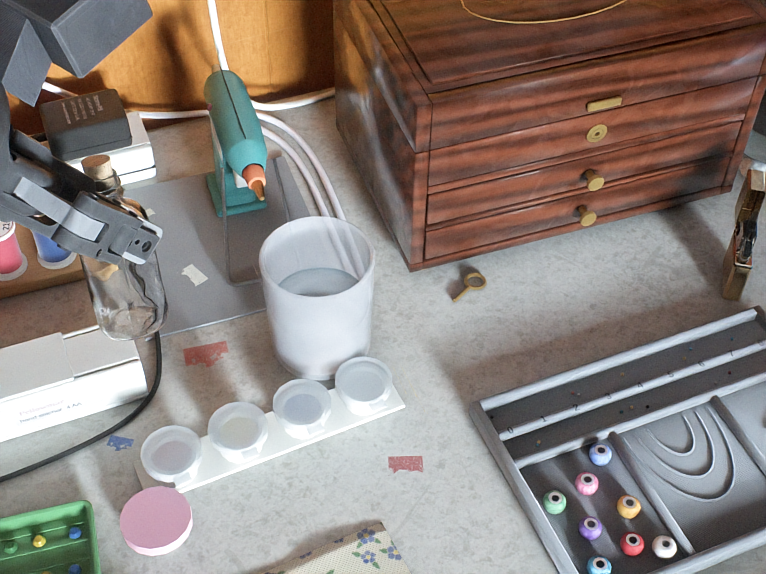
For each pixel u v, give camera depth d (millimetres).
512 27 715
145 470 668
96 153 814
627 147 758
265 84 921
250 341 741
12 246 746
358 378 701
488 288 776
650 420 692
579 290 775
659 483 664
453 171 714
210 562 631
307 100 905
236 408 704
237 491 663
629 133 746
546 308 764
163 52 862
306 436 684
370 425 696
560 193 769
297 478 669
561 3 734
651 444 683
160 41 853
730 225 821
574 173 756
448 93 673
